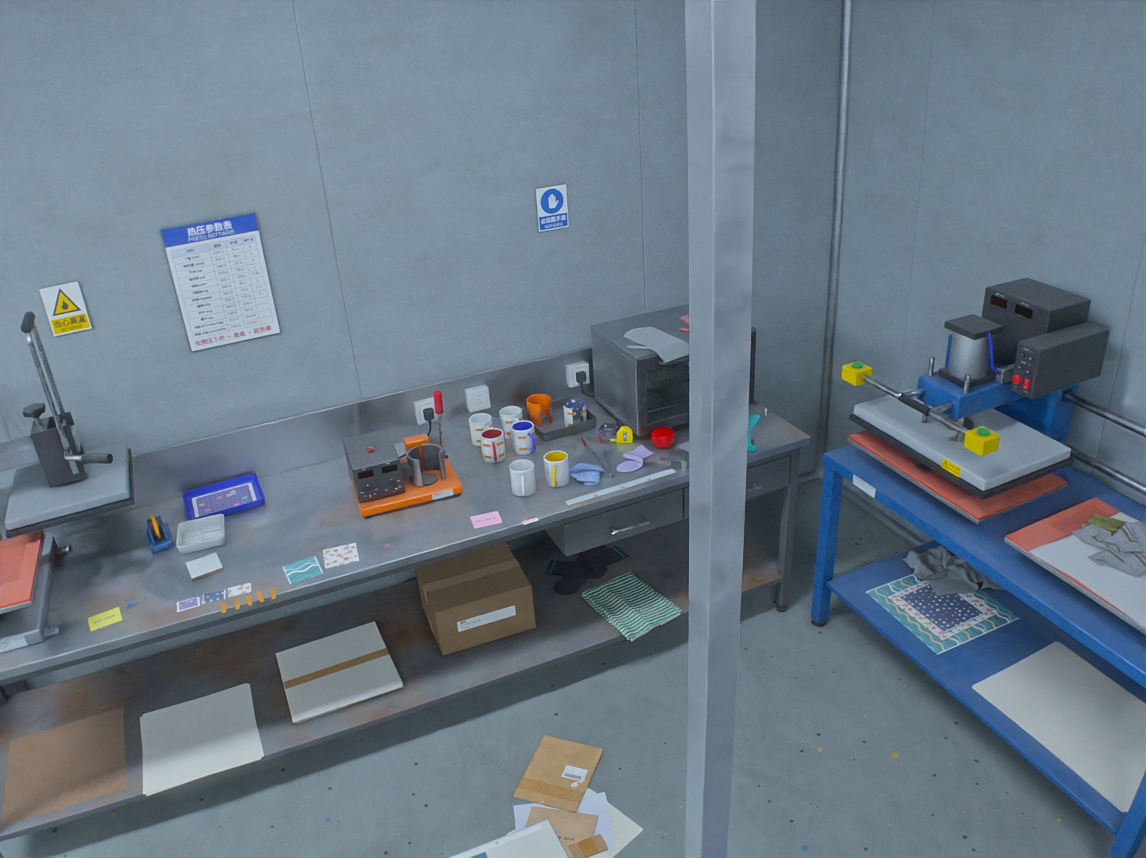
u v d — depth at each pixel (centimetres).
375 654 312.8
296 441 310.6
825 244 382.3
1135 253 252.5
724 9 62.6
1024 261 292.9
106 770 270.0
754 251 368.4
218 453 300.5
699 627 90.6
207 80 260.0
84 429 286.6
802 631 336.8
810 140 357.3
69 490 258.0
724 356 75.5
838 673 314.9
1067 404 276.0
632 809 269.1
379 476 281.0
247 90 265.9
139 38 247.5
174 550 271.9
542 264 331.5
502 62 294.6
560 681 322.3
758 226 364.1
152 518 270.5
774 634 336.6
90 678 309.8
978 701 268.0
